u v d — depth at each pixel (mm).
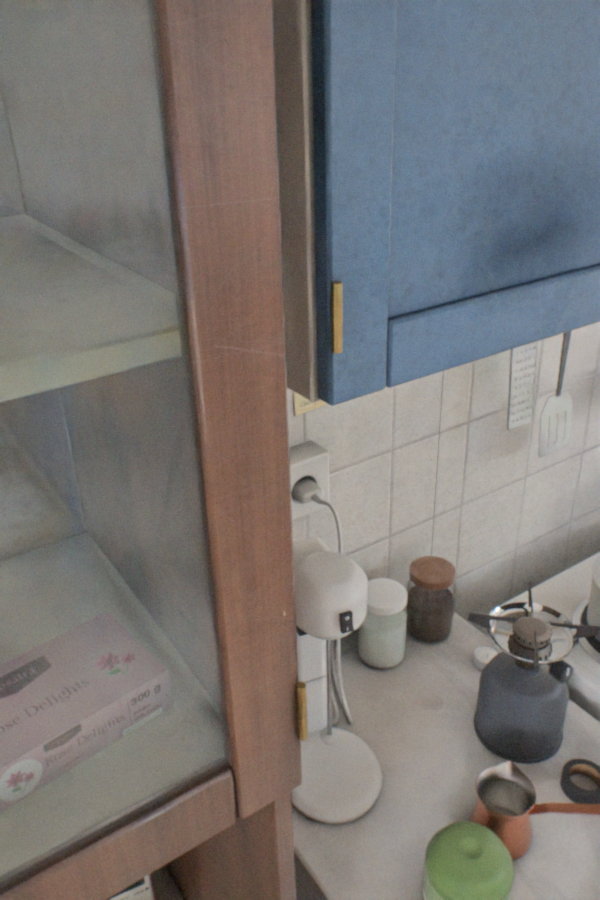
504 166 583
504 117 564
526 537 1390
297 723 536
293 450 981
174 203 347
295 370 589
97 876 482
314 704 977
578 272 674
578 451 1378
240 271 374
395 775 970
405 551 1207
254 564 454
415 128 523
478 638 1185
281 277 389
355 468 1073
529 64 558
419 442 1127
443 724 1040
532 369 1112
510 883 773
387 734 1028
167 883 1016
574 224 654
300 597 797
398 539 1186
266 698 507
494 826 853
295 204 526
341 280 529
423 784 958
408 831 902
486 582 1373
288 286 563
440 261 583
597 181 649
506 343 652
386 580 1132
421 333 591
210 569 445
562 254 660
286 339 587
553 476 1363
